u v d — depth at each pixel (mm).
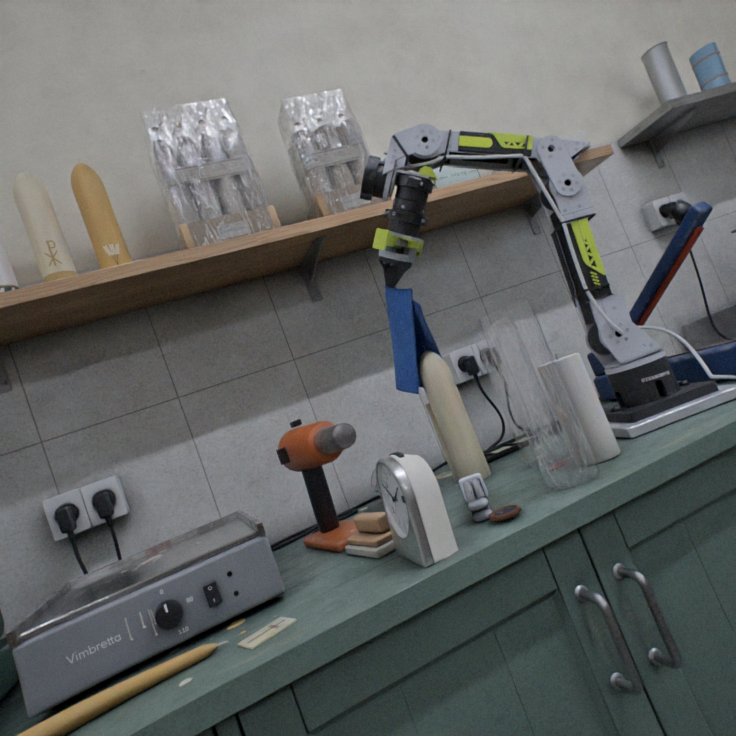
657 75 1576
